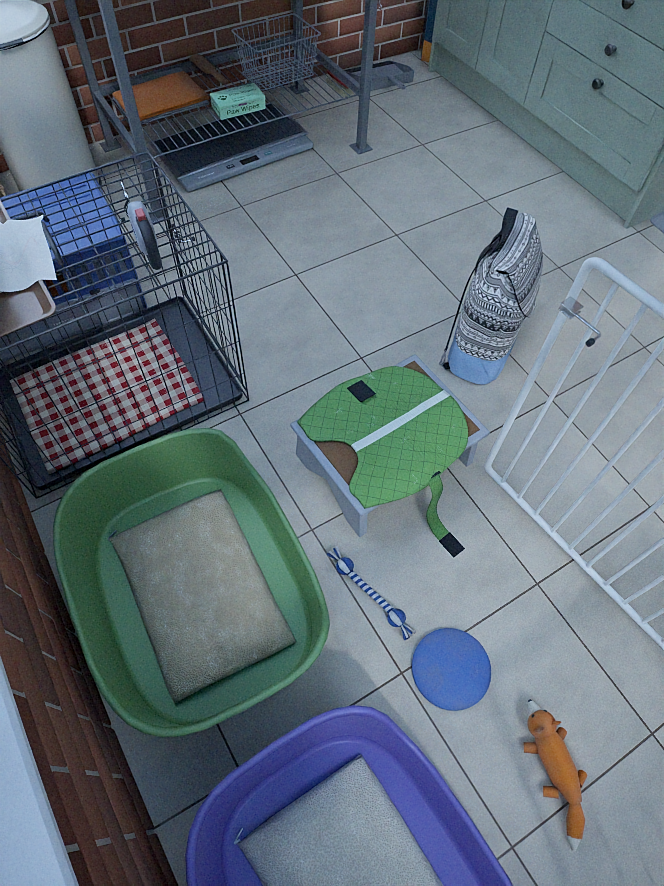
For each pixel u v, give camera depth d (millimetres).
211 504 1503
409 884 1092
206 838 1049
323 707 1293
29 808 673
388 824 1155
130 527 1490
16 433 1609
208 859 1054
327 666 1338
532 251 1534
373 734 1214
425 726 1278
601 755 1253
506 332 1568
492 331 1559
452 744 1261
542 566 1473
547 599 1430
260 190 2189
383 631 1382
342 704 1297
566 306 1015
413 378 1553
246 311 1878
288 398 1711
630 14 1746
